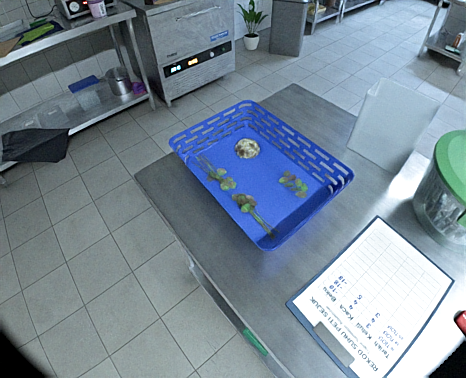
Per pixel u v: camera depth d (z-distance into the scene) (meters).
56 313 1.215
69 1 1.560
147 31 1.838
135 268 1.401
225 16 2.159
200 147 0.798
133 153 2.006
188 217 0.634
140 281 1.352
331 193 0.664
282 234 0.597
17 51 1.380
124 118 2.303
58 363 1.043
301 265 0.550
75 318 1.206
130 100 2.154
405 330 0.442
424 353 0.410
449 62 3.001
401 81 2.668
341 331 0.453
